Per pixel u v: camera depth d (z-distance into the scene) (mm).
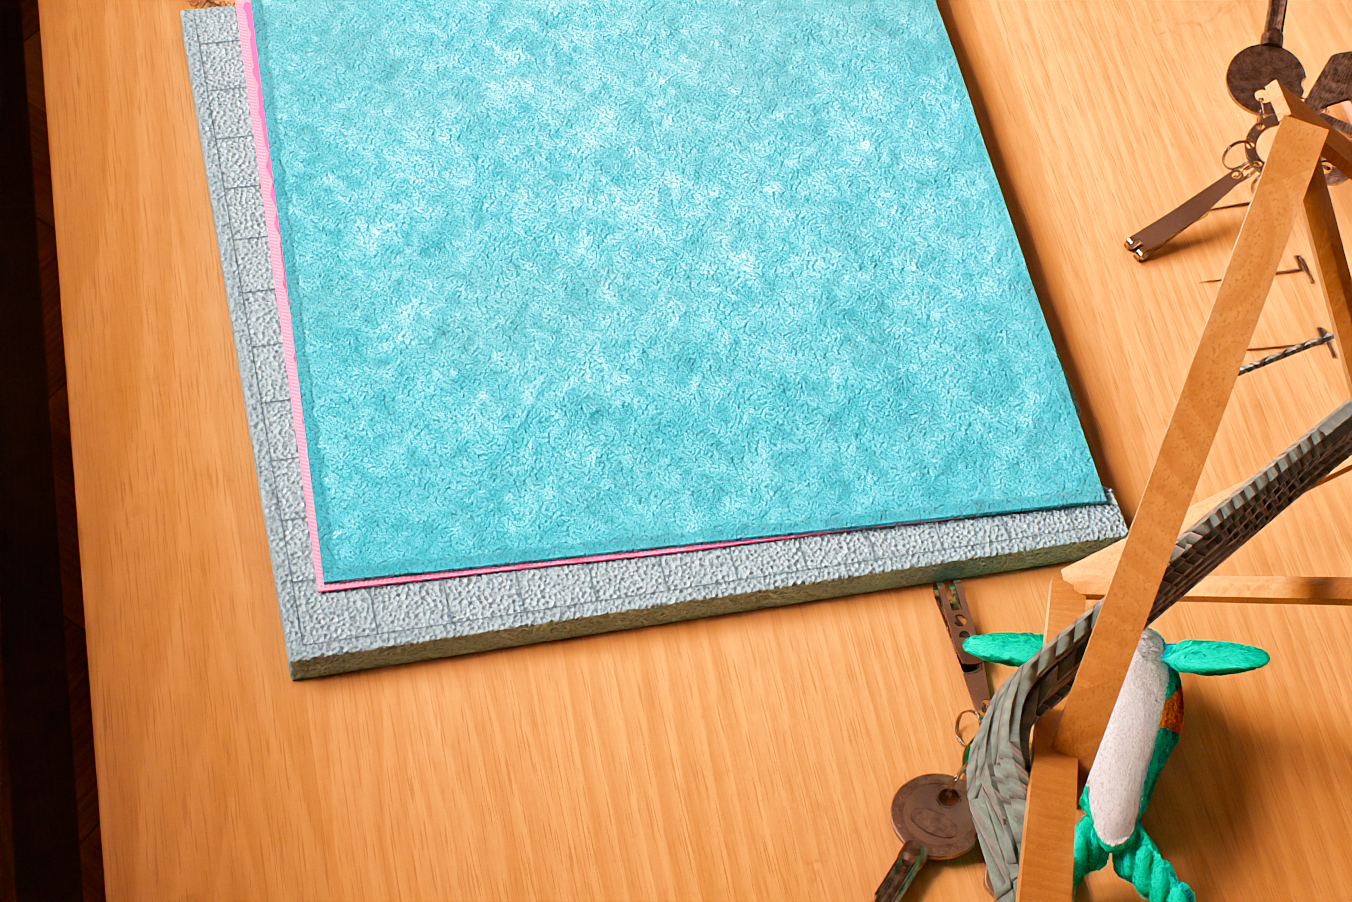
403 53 946
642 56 959
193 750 785
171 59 953
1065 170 974
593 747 802
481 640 811
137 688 796
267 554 830
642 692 816
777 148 936
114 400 859
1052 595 660
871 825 797
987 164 948
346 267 882
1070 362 918
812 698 822
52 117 930
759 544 838
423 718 801
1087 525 859
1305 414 916
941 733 820
